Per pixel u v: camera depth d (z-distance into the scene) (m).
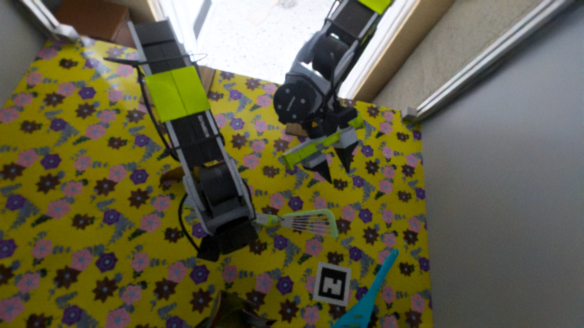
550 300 0.420
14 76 0.661
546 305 0.424
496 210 0.544
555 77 0.476
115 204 0.618
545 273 0.434
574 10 0.463
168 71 0.336
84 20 1.064
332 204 0.722
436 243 0.702
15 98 0.660
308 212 0.695
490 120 0.602
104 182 0.631
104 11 1.098
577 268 0.393
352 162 0.781
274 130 0.769
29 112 0.655
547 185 0.456
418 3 0.947
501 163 0.553
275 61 1.859
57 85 0.692
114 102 0.706
